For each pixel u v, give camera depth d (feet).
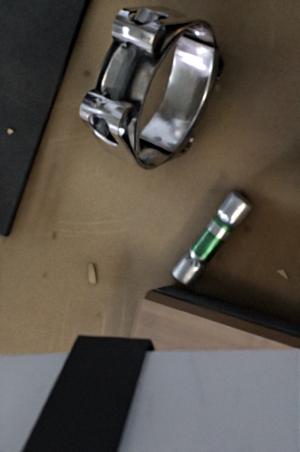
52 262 1.248
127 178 1.188
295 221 1.068
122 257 1.190
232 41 1.114
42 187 1.259
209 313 1.035
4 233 1.276
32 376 0.261
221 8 1.122
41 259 1.257
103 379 0.250
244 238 1.101
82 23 1.229
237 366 0.262
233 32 1.113
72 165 1.233
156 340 1.062
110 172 1.201
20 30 1.267
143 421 0.235
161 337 1.058
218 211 1.091
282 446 0.223
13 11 1.274
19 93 1.266
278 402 0.242
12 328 1.281
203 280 1.128
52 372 0.263
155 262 1.164
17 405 0.246
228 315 1.030
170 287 1.128
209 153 1.127
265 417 0.236
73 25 1.221
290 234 1.070
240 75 1.107
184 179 1.144
